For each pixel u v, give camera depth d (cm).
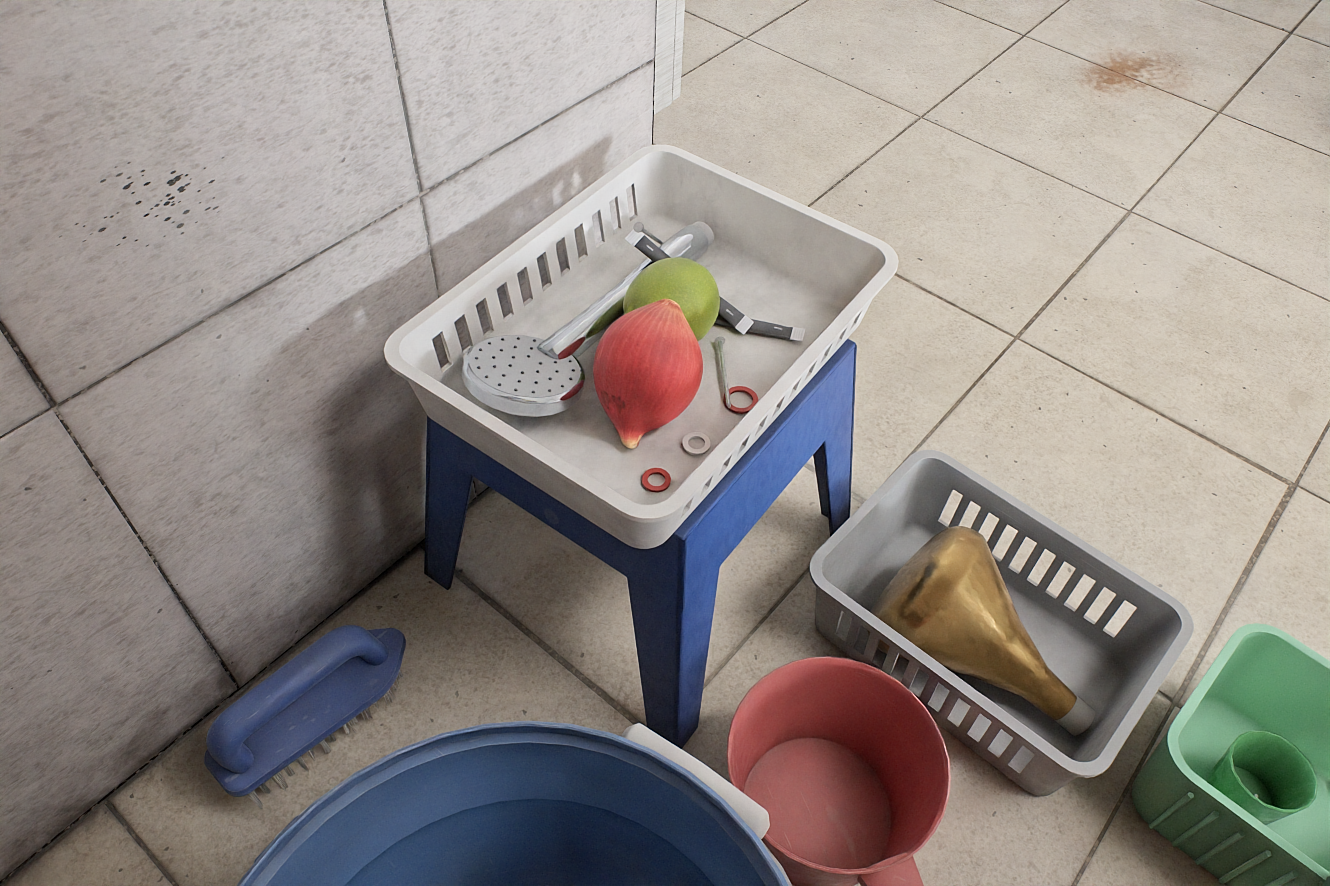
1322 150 133.7
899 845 69.3
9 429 51.7
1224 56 148.6
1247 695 79.1
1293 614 87.3
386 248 66.0
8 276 47.5
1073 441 99.1
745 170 125.7
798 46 145.7
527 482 68.1
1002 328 109.2
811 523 91.5
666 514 54.6
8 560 55.8
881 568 88.3
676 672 70.2
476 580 86.2
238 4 49.3
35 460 53.9
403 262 67.9
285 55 52.8
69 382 53.0
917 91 139.1
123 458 58.3
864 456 96.8
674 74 115.9
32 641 60.2
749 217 75.1
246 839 71.8
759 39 146.5
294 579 76.8
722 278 75.8
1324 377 106.2
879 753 75.2
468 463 71.5
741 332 71.4
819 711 75.6
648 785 52.9
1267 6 159.2
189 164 51.8
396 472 79.9
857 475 95.3
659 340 61.3
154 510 62.2
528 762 54.2
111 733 69.9
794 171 126.0
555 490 60.6
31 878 69.6
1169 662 73.7
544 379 63.9
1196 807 69.0
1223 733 79.6
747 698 69.5
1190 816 70.1
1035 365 105.6
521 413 62.3
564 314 72.6
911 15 152.9
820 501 90.7
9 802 65.7
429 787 53.6
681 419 66.6
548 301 72.8
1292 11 158.4
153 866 70.4
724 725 78.8
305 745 72.8
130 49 46.4
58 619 60.8
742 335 72.0
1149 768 72.8
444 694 79.4
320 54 54.4
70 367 52.6
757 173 125.4
